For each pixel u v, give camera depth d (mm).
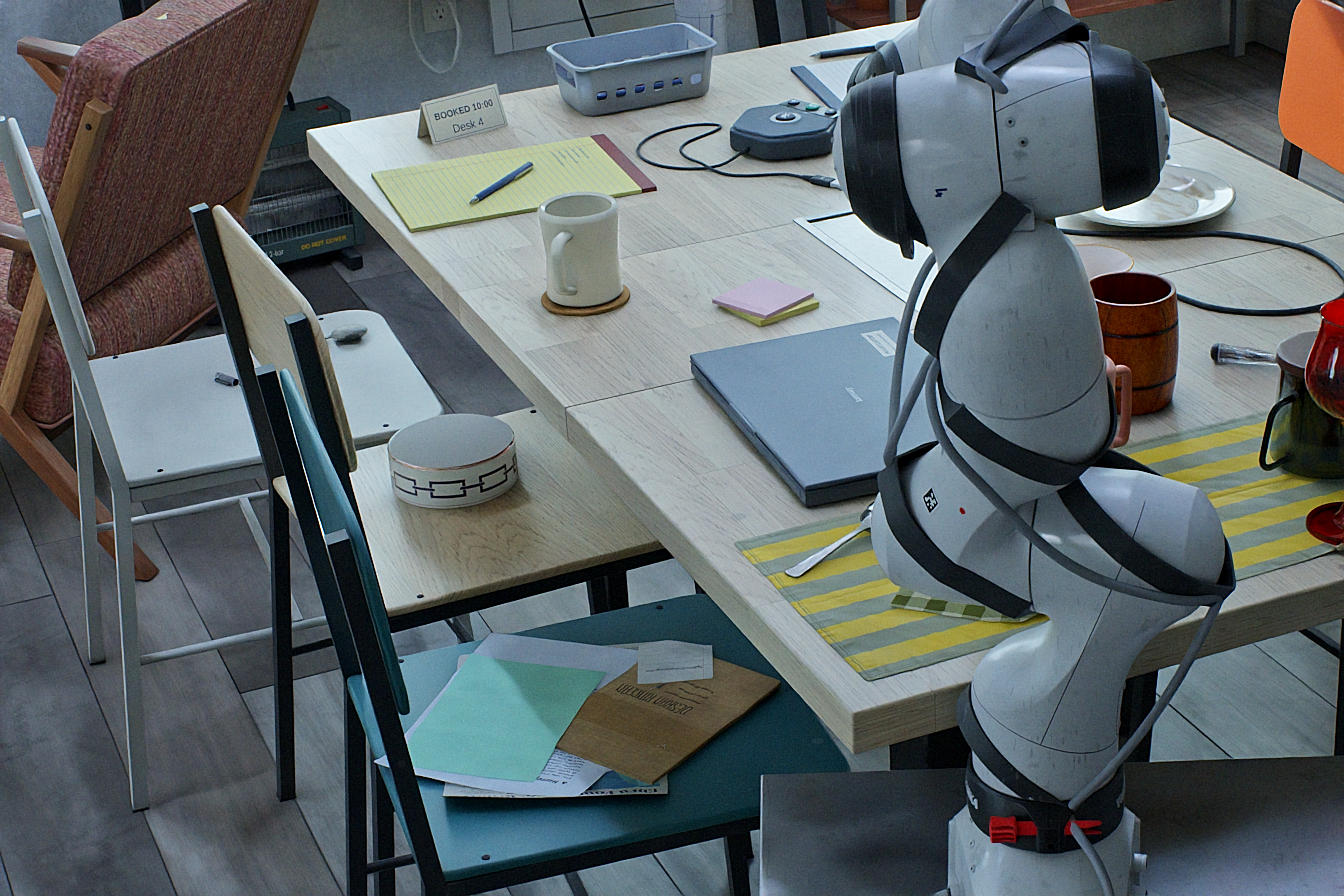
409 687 2617
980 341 1674
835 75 3384
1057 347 1674
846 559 2189
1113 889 1923
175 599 3772
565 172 3107
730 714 2521
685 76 3325
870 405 2412
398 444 3017
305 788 3291
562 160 3147
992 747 1926
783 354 2531
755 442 2387
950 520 1829
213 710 3480
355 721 2669
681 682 2580
